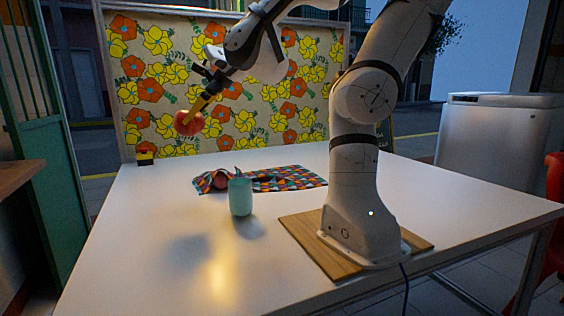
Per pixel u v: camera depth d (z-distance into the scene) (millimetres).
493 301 1370
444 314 1297
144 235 694
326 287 510
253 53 579
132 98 1295
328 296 504
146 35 1253
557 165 998
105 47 1180
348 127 622
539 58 3582
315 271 553
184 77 1362
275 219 767
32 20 1427
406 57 516
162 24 1267
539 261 878
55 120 1508
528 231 791
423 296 1408
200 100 730
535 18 3515
